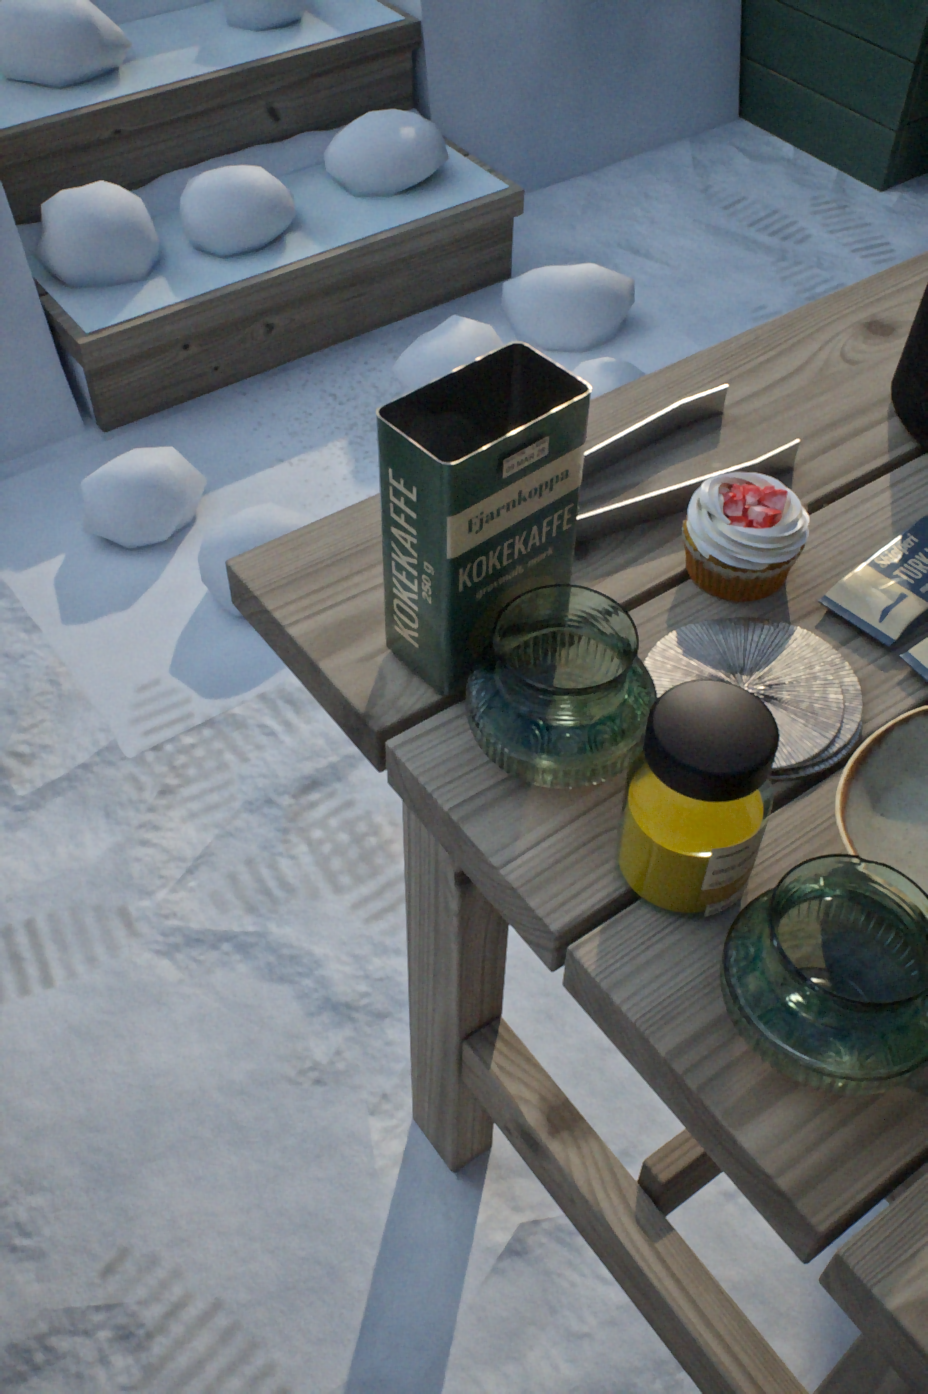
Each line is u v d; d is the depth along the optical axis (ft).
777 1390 2.861
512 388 2.058
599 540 2.438
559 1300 3.811
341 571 2.373
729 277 7.554
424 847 2.936
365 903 4.710
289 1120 4.164
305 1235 3.928
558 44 7.776
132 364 6.366
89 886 4.741
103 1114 4.169
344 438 6.511
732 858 1.783
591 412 2.702
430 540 1.928
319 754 5.160
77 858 4.819
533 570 2.098
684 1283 3.007
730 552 2.243
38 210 6.637
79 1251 3.886
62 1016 4.395
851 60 8.000
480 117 7.810
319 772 5.100
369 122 6.936
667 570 2.386
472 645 2.107
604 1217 3.105
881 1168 1.653
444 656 2.087
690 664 2.187
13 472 6.305
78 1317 3.765
